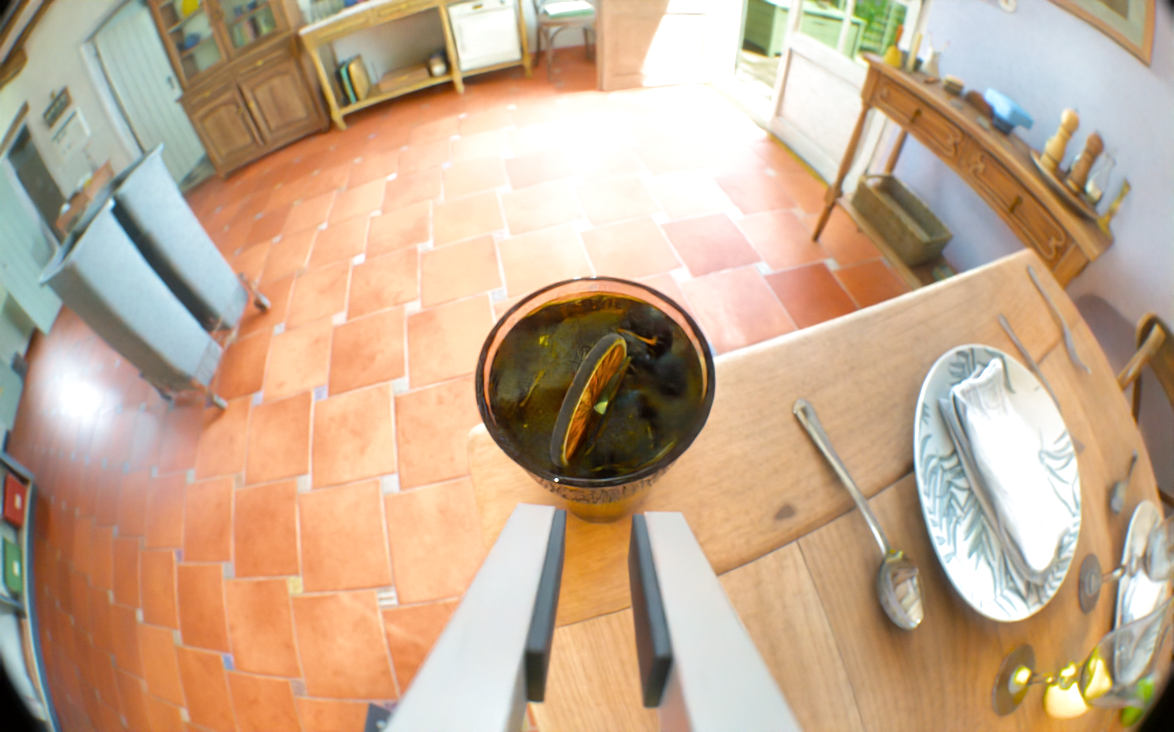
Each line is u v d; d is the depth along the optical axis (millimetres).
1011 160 556
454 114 2309
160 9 1035
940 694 148
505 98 2393
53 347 1491
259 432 1114
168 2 1065
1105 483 191
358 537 938
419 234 1616
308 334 1345
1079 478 209
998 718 108
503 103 2343
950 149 748
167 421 1126
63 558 602
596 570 241
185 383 979
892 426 281
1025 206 572
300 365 1266
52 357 1419
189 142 2612
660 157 1863
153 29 1531
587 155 1891
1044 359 300
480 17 2116
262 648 708
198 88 1635
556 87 2454
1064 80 416
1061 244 490
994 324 332
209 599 760
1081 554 163
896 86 831
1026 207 570
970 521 217
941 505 227
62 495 805
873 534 235
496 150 1973
